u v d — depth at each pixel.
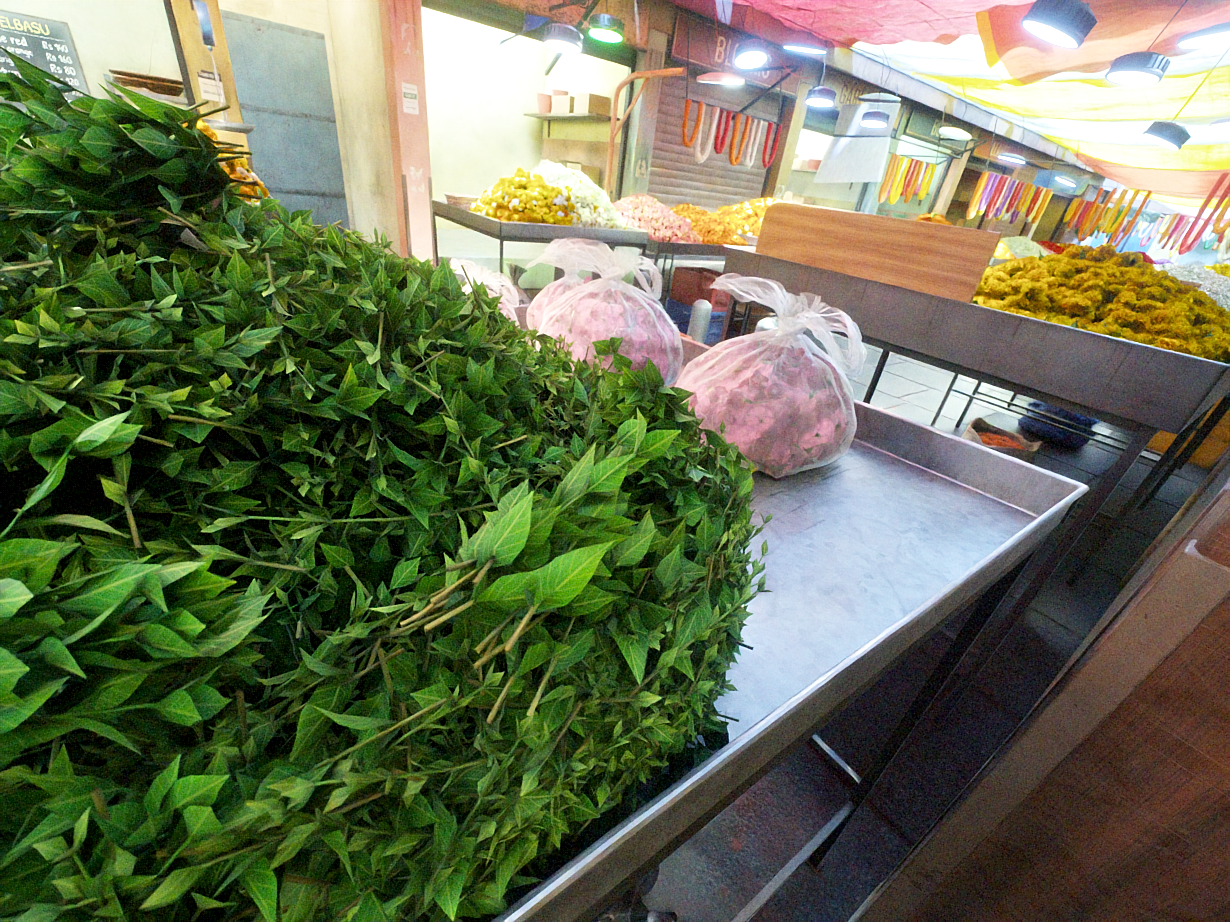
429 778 0.171
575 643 0.189
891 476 0.727
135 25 4.092
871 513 0.628
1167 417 0.937
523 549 0.181
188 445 0.231
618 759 0.242
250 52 4.517
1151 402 0.950
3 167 0.281
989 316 1.123
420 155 4.030
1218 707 0.378
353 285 0.277
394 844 0.176
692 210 4.506
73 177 0.237
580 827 0.255
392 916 0.168
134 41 4.127
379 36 3.777
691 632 0.242
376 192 4.689
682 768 0.300
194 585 0.146
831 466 0.738
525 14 3.858
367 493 0.262
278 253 0.306
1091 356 1.003
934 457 0.747
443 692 0.182
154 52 4.213
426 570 0.258
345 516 0.265
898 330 1.282
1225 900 0.398
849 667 0.329
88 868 0.132
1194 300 1.297
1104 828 0.453
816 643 0.425
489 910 0.208
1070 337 1.022
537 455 0.377
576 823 0.255
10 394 0.181
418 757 0.186
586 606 0.185
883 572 0.522
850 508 0.634
